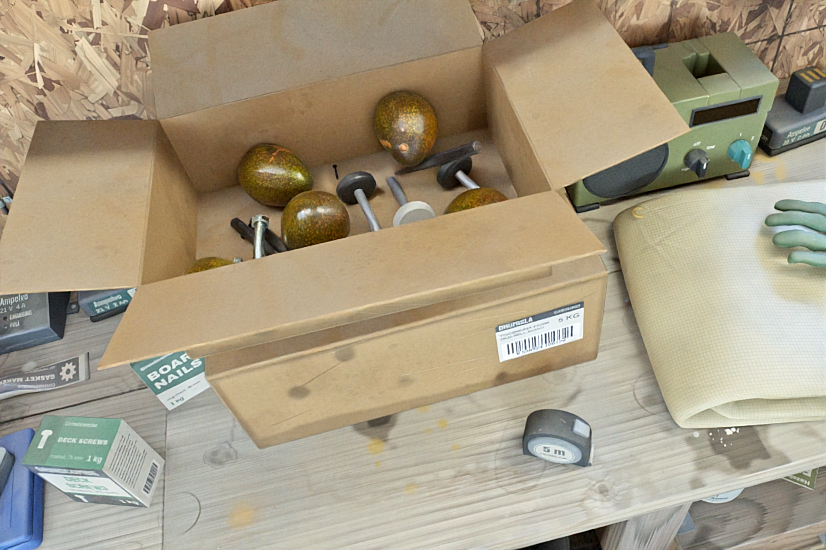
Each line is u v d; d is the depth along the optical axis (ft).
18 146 3.082
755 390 2.347
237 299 1.790
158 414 2.857
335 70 2.557
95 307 3.163
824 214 2.710
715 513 3.284
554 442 2.330
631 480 2.402
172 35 2.657
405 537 2.385
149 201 2.243
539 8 3.098
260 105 2.570
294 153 2.772
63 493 2.677
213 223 2.710
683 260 2.766
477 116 2.801
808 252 2.599
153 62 2.621
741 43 3.041
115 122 2.494
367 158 2.834
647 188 3.214
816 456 2.362
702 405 2.387
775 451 2.393
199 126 2.590
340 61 2.569
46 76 2.860
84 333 3.206
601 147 2.027
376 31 2.602
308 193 2.299
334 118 2.678
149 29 2.802
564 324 2.473
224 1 2.779
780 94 3.611
